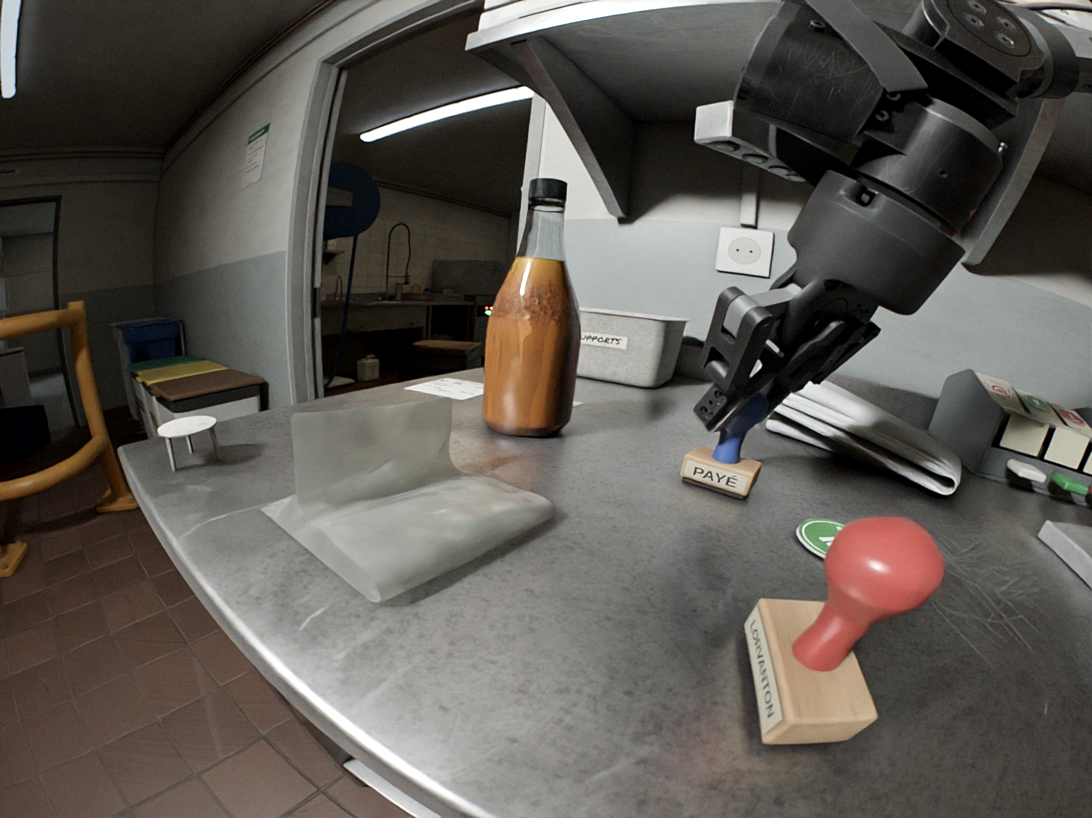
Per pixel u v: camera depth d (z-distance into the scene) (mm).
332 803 499
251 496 202
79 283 1872
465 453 289
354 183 1477
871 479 282
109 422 2339
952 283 400
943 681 88
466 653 121
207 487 204
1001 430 332
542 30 274
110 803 280
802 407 343
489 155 3124
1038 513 209
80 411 2157
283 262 1227
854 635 82
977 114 70
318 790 524
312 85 931
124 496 1405
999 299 360
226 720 634
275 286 1292
